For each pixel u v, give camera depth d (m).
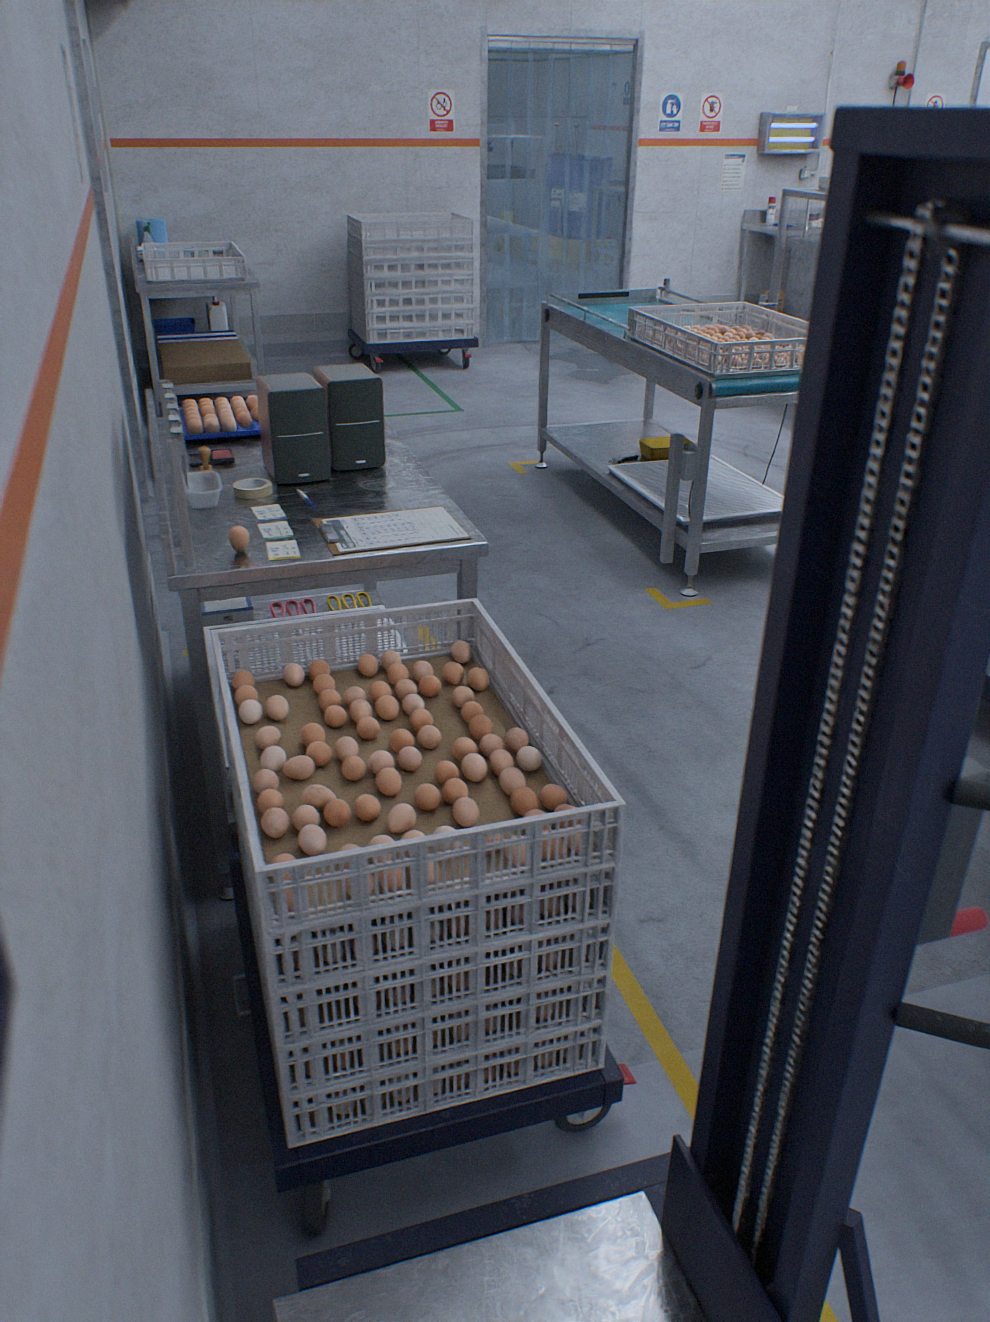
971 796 0.917
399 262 7.400
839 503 1.027
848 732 1.075
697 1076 2.154
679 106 8.178
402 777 1.900
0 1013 0.397
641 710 3.454
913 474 0.917
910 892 0.979
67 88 2.502
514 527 4.936
